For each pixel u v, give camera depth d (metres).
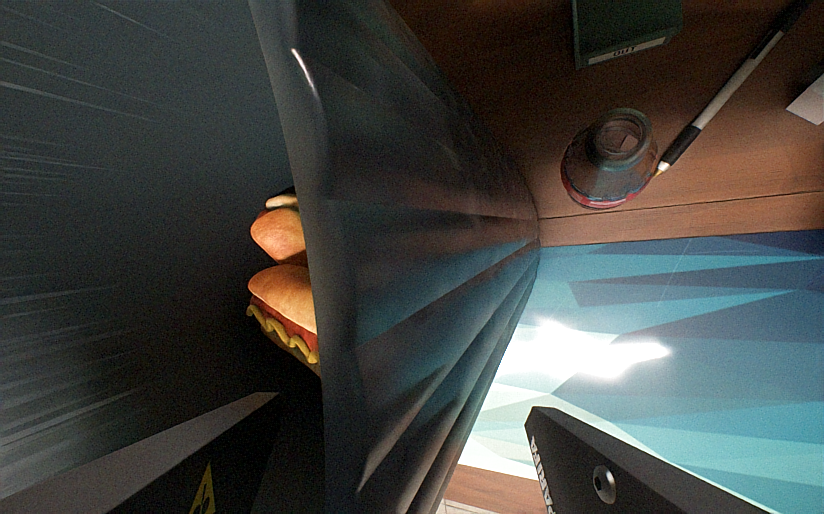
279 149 0.283
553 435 0.086
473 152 0.092
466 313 0.065
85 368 0.193
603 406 0.310
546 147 0.307
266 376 0.261
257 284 0.255
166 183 0.231
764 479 0.266
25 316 0.181
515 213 0.148
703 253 0.267
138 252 0.227
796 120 0.238
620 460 0.063
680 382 0.283
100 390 0.193
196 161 0.239
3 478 0.152
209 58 0.188
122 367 0.206
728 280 0.262
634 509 0.056
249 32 0.175
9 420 0.164
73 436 0.175
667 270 0.278
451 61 0.335
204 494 0.059
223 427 0.067
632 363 0.296
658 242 0.279
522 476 0.350
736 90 0.249
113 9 0.148
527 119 0.312
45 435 0.169
